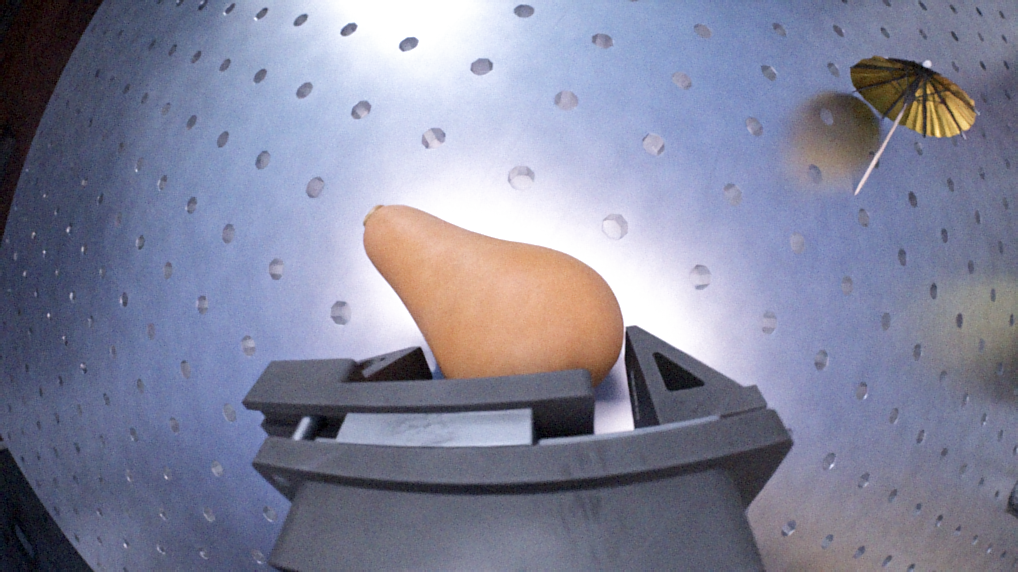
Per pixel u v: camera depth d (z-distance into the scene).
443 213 0.162
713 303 0.156
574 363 0.096
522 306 0.096
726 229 0.156
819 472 0.150
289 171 0.167
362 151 0.165
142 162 0.181
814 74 0.154
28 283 0.185
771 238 0.155
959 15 0.144
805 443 0.151
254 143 0.169
